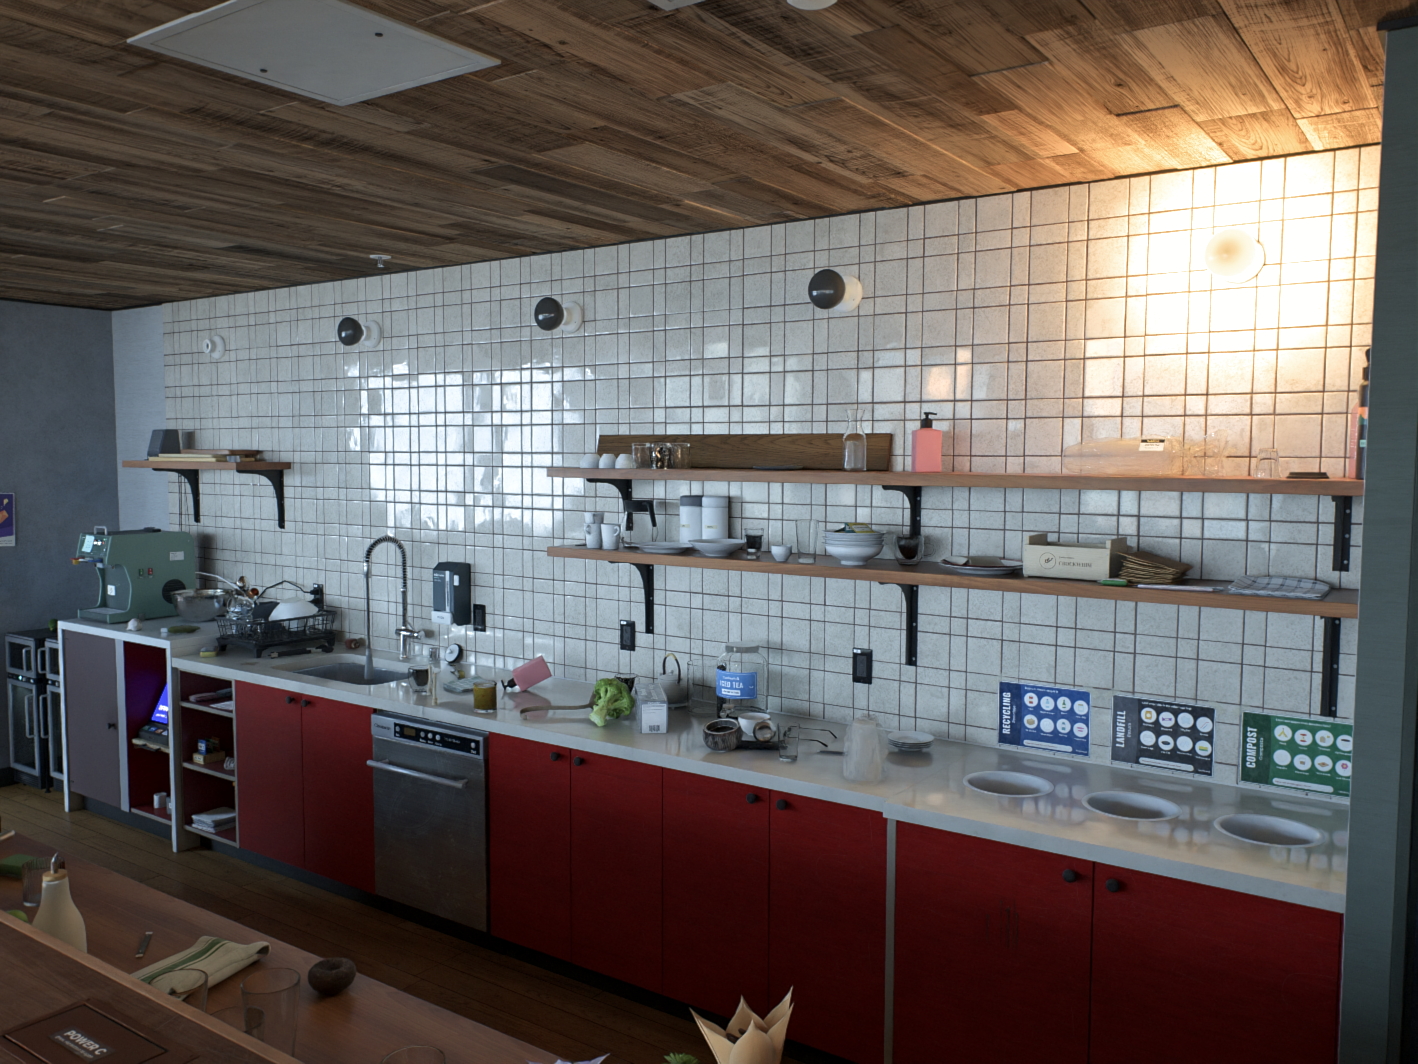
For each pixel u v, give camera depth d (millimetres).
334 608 5319
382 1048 1854
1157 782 3126
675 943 3448
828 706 3817
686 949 3425
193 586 5716
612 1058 3325
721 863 3331
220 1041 1326
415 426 4922
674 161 3032
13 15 2023
